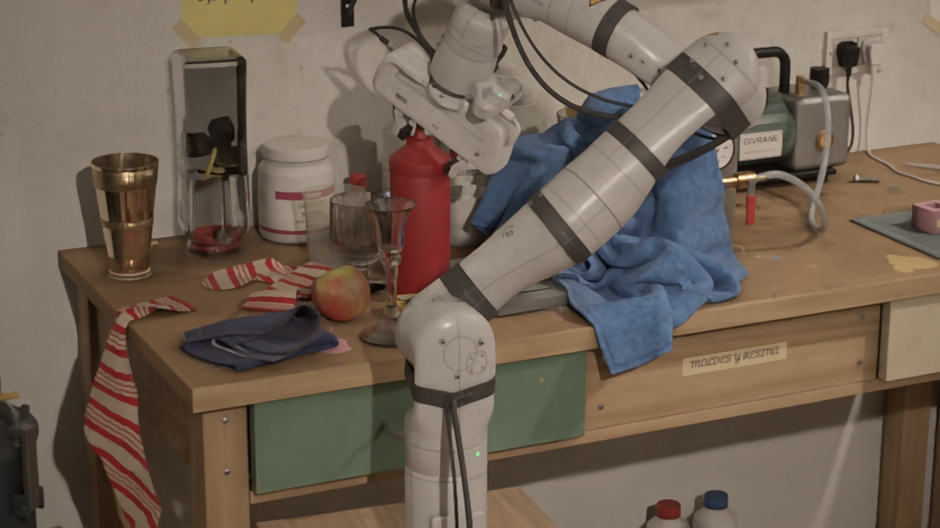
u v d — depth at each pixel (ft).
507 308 8.648
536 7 7.917
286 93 9.837
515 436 8.552
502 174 9.247
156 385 8.684
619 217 7.486
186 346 8.219
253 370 8.045
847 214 10.154
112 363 8.620
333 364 8.112
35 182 9.430
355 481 8.356
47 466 9.830
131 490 8.781
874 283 9.110
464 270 7.558
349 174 10.093
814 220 10.052
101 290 8.982
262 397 7.972
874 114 11.351
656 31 7.845
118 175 8.916
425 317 7.375
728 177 9.202
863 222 9.975
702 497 11.558
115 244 9.061
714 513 11.157
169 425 8.578
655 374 8.847
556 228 7.424
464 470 7.176
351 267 8.576
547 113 10.473
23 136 9.348
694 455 11.455
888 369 9.310
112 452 8.760
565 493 11.153
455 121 8.502
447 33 8.287
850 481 11.989
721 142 7.627
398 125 8.719
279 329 8.301
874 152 11.319
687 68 7.506
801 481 11.833
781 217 10.099
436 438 7.448
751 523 11.759
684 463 11.441
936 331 9.370
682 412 8.962
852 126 11.153
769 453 11.678
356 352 8.244
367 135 10.077
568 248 7.444
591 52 10.486
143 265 9.129
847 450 11.917
